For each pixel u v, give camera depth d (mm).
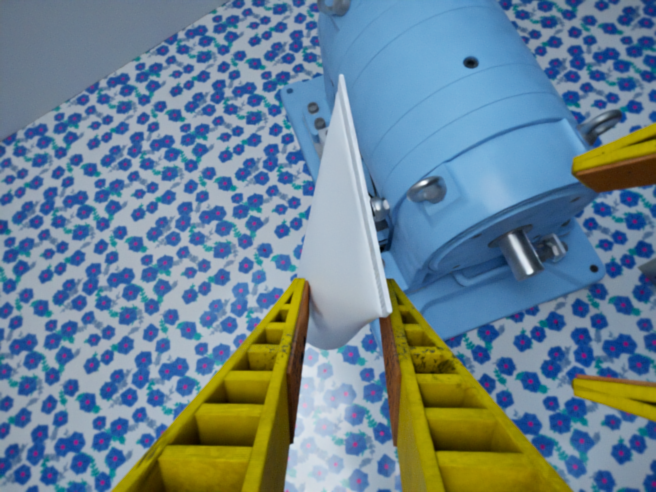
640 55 636
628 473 473
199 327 565
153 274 594
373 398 520
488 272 509
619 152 109
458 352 528
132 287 591
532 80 368
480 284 535
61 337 577
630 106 612
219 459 80
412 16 391
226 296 575
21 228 634
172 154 652
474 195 348
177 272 592
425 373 114
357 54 421
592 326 524
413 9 392
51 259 614
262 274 581
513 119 347
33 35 599
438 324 528
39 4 575
